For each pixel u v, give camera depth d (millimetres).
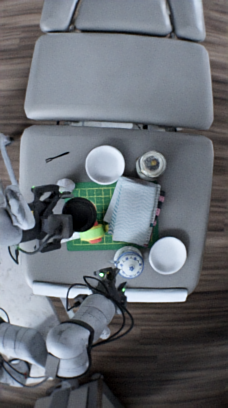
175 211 903
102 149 896
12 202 471
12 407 1468
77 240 897
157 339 1495
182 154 912
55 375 408
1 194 1070
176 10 947
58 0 933
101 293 593
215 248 1516
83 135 916
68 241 897
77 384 1364
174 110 919
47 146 913
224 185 1530
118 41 930
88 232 835
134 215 875
